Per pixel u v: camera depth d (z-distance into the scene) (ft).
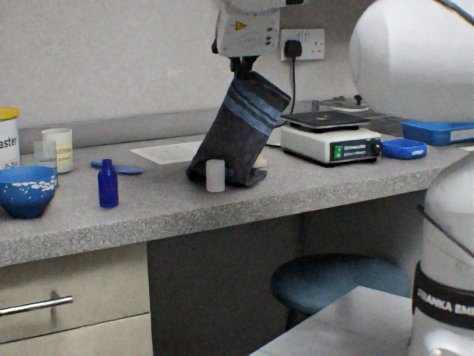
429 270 1.947
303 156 4.748
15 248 3.156
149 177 4.289
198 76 5.635
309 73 6.192
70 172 4.436
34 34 4.870
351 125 4.683
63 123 5.139
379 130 5.855
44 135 4.345
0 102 4.853
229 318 6.333
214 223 3.693
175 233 3.584
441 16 1.670
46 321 3.454
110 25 5.155
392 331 2.603
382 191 4.273
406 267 5.306
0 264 3.133
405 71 1.687
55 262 3.414
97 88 5.217
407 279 4.798
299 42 5.939
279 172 4.396
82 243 3.329
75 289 3.502
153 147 5.199
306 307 4.490
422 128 5.224
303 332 2.616
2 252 3.127
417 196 5.099
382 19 1.709
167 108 5.557
